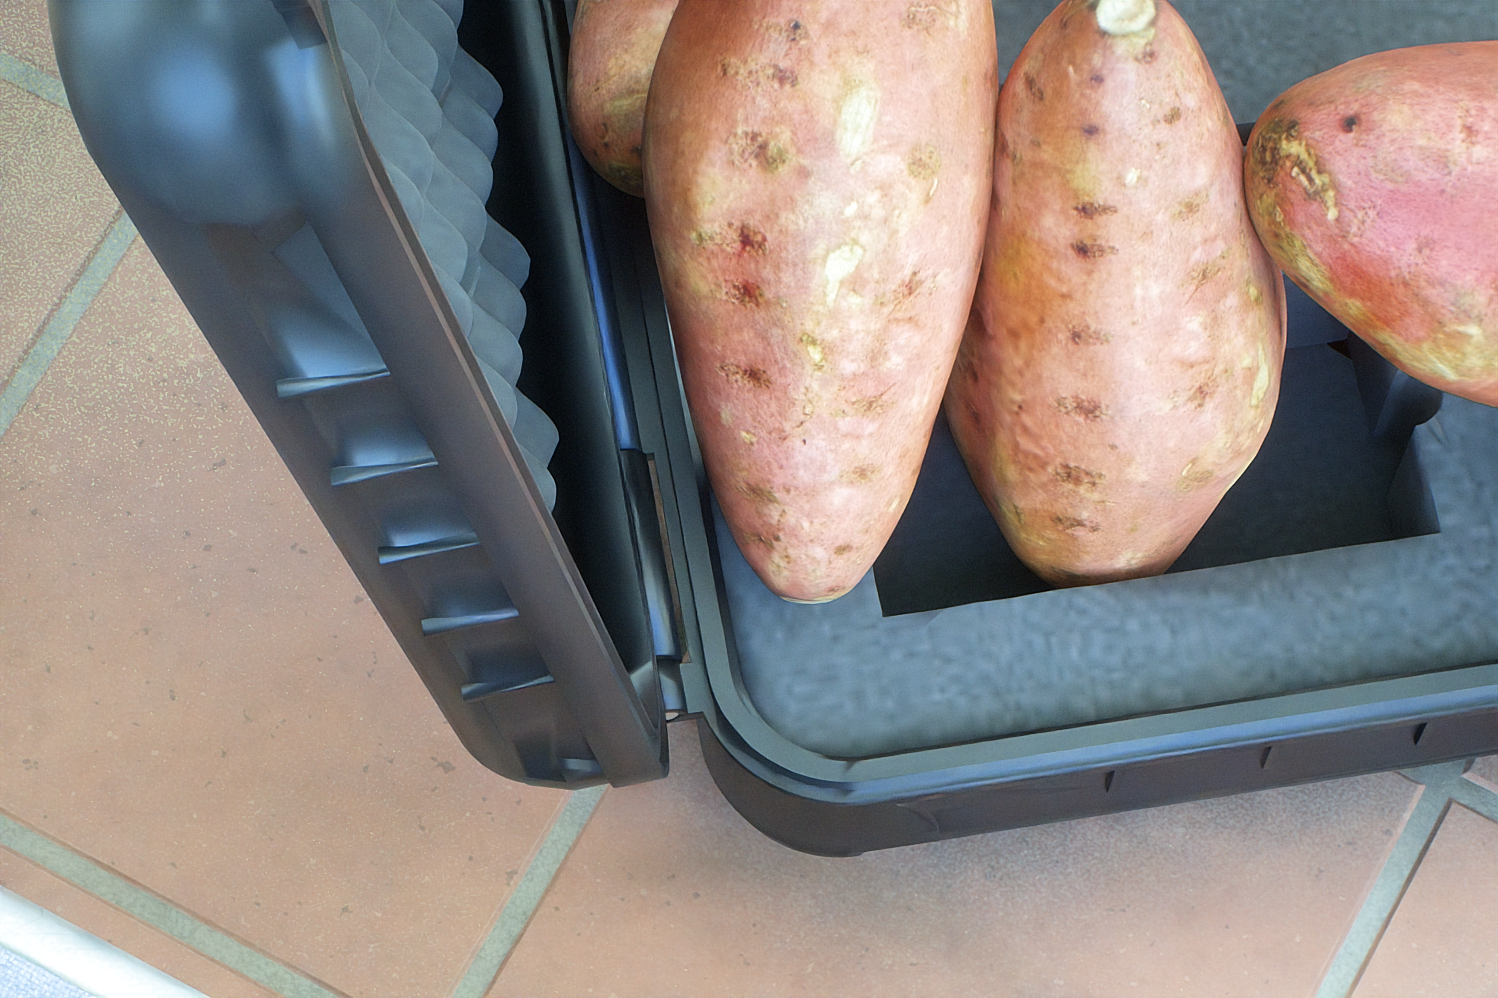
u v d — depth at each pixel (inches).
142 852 41.27
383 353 26.89
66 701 41.80
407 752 41.55
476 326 35.52
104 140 24.62
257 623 42.03
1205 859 40.98
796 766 37.80
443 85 34.58
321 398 27.78
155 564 42.26
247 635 41.99
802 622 39.03
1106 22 34.51
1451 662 38.83
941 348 36.60
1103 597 39.04
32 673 41.91
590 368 38.52
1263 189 35.77
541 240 39.01
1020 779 38.01
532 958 40.81
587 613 32.81
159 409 42.83
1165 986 40.57
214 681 41.84
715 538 38.78
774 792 38.18
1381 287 35.68
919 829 39.21
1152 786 39.36
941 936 40.79
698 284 36.04
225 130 24.20
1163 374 36.68
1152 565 39.54
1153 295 36.03
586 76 37.88
